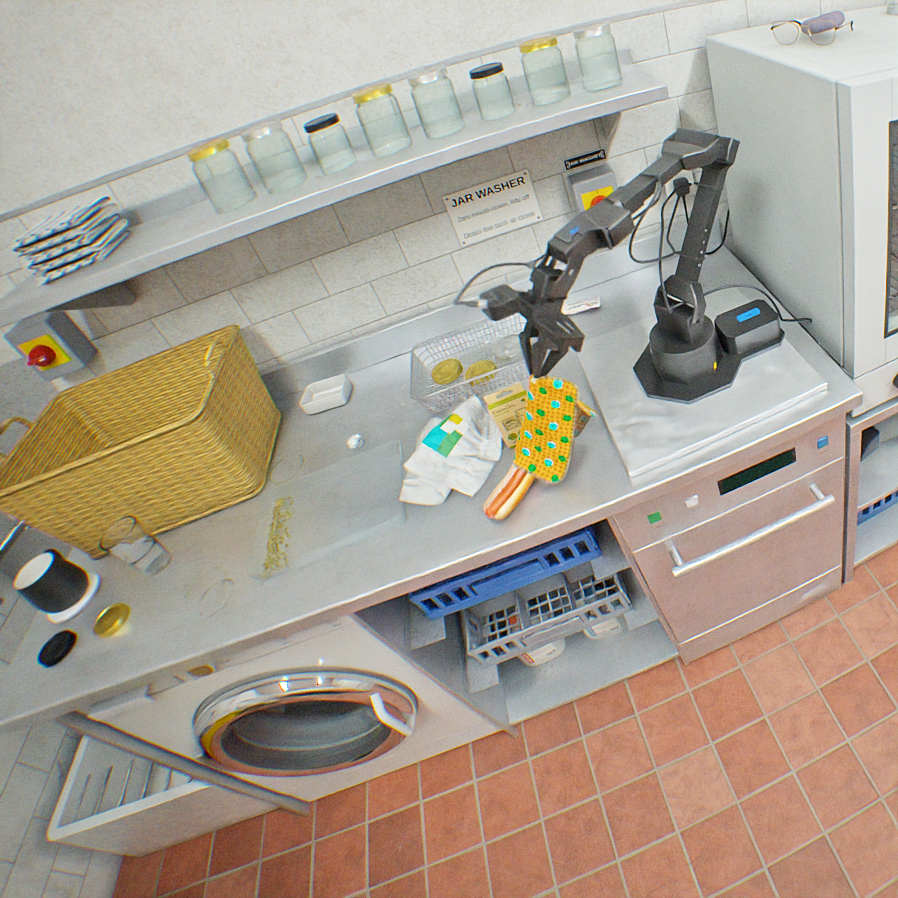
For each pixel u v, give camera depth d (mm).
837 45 1012
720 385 1051
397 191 1119
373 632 888
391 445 1029
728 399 1031
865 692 1318
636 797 1157
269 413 1069
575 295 1394
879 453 1500
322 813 1115
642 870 1025
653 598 1187
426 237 1194
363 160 938
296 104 951
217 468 863
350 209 1089
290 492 941
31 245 701
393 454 1009
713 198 1004
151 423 1003
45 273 733
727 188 1420
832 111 856
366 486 945
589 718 1326
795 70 913
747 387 1051
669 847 1062
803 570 1375
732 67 1140
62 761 968
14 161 747
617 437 983
